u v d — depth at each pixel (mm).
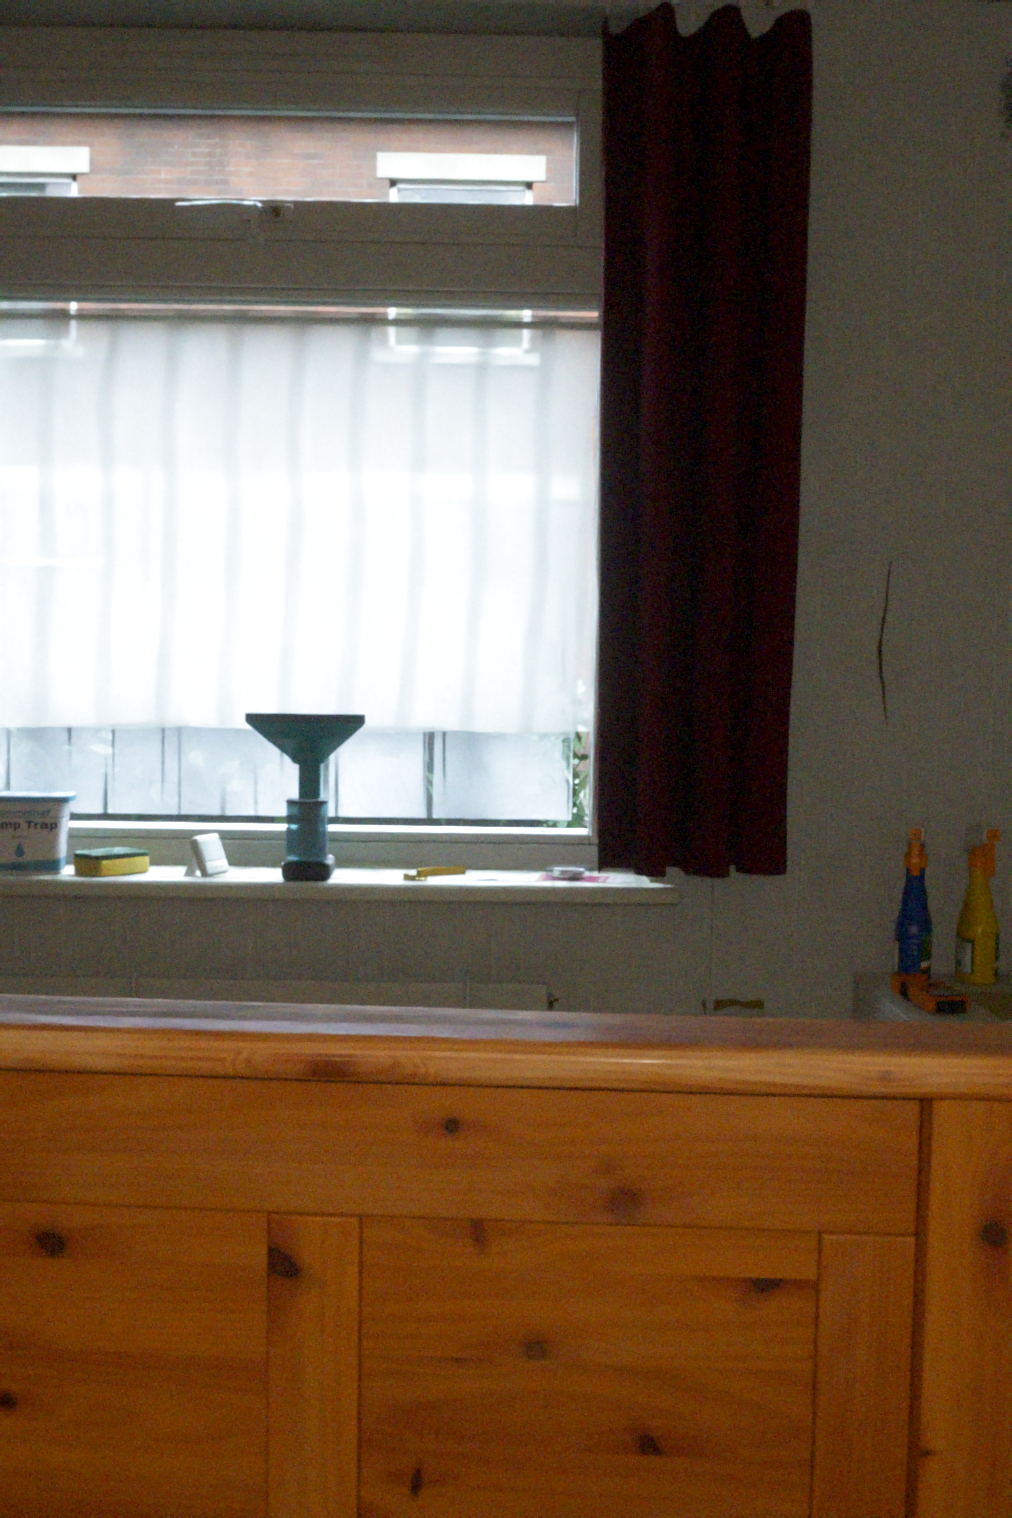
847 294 2665
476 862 2839
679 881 2715
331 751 2672
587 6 2632
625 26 2717
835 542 2688
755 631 2590
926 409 2678
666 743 2680
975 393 2678
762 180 2619
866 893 2723
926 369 2674
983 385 2677
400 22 2715
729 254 2510
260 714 2622
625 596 2632
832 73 2643
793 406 2539
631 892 2665
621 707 2642
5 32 2742
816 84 2644
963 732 2710
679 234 2634
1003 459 2685
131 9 2671
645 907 2717
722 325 2520
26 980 2614
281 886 2653
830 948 2727
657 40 2493
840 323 2667
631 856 2640
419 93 2774
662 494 2524
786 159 2542
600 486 2589
